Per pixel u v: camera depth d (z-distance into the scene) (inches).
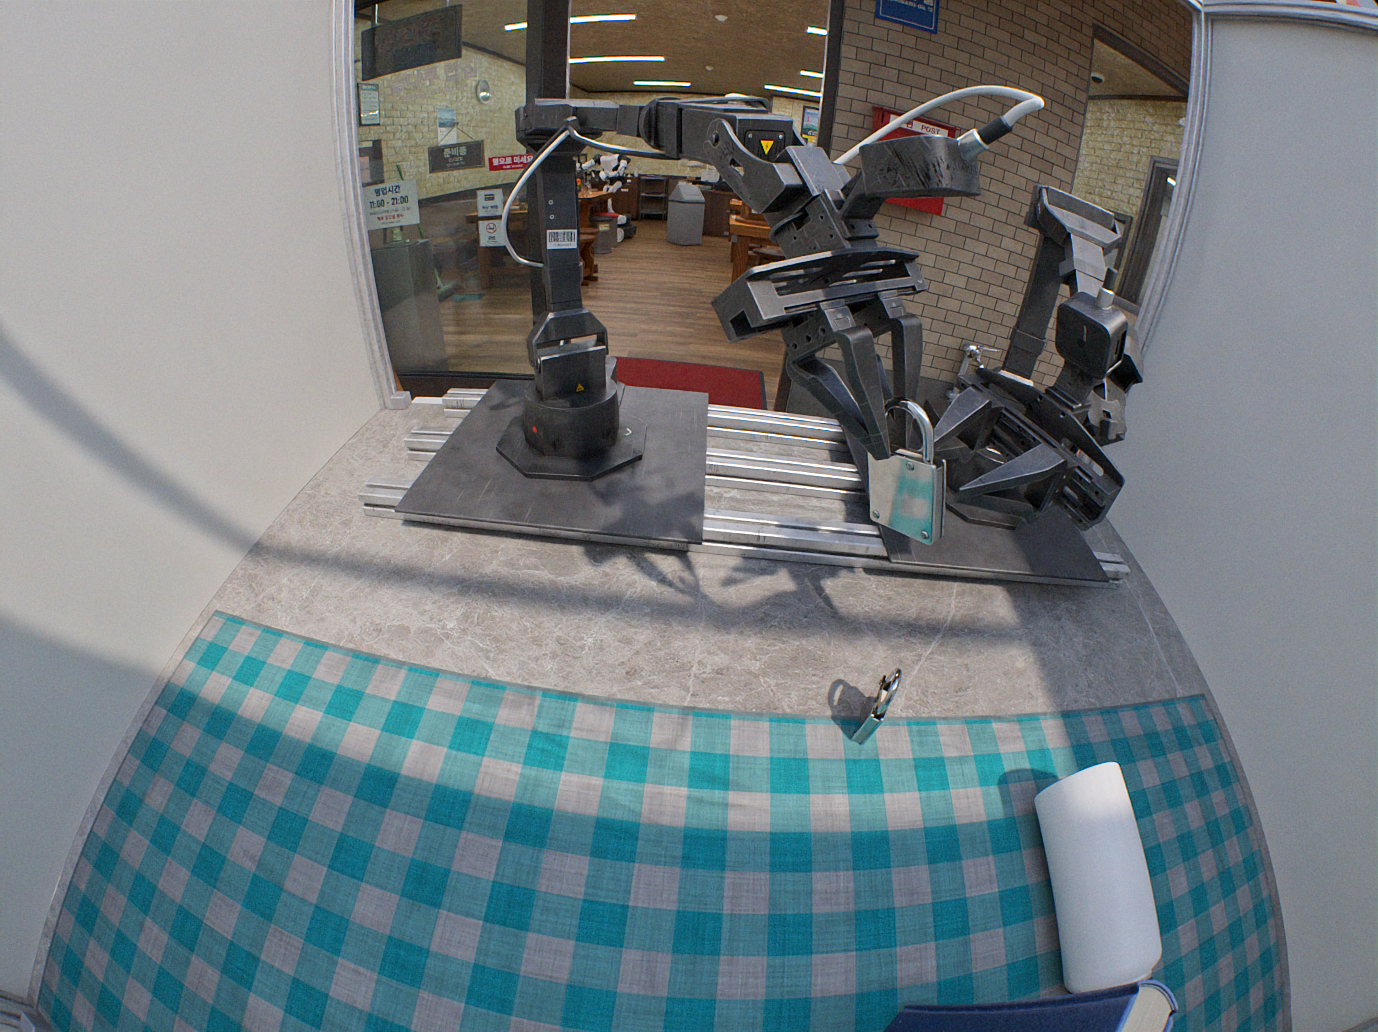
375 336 30.25
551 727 16.73
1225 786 11.63
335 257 25.22
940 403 30.22
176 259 13.74
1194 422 19.21
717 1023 9.27
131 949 6.43
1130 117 63.17
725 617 21.01
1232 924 6.36
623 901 12.23
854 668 19.07
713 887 12.63
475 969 10.09
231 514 20.66
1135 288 84.27
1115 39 26.81
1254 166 8.88
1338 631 7.62
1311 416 9.80
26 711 7.73
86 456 11.33
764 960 10.76
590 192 212.75
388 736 15.72
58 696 9.53
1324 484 9.20
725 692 18.21
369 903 11.05
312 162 20.16
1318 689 8.23
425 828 13.36
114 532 13.15
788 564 23.59
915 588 22.56
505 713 17.01
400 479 24.91
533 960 10.56
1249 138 8.21
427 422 32.70
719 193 255.04
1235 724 13.50
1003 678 18.38
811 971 10.38
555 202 19.86
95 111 6.05
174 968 6.81
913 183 6.45
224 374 18.75
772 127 9.19
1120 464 26.77
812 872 12.89
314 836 12.32
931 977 9.62
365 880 11.60
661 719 17.23
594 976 10.35
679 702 17.83
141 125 8.63
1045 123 40.35
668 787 15.24
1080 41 29.34
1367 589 6.02
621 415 29.47
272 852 11.46
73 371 9.95
